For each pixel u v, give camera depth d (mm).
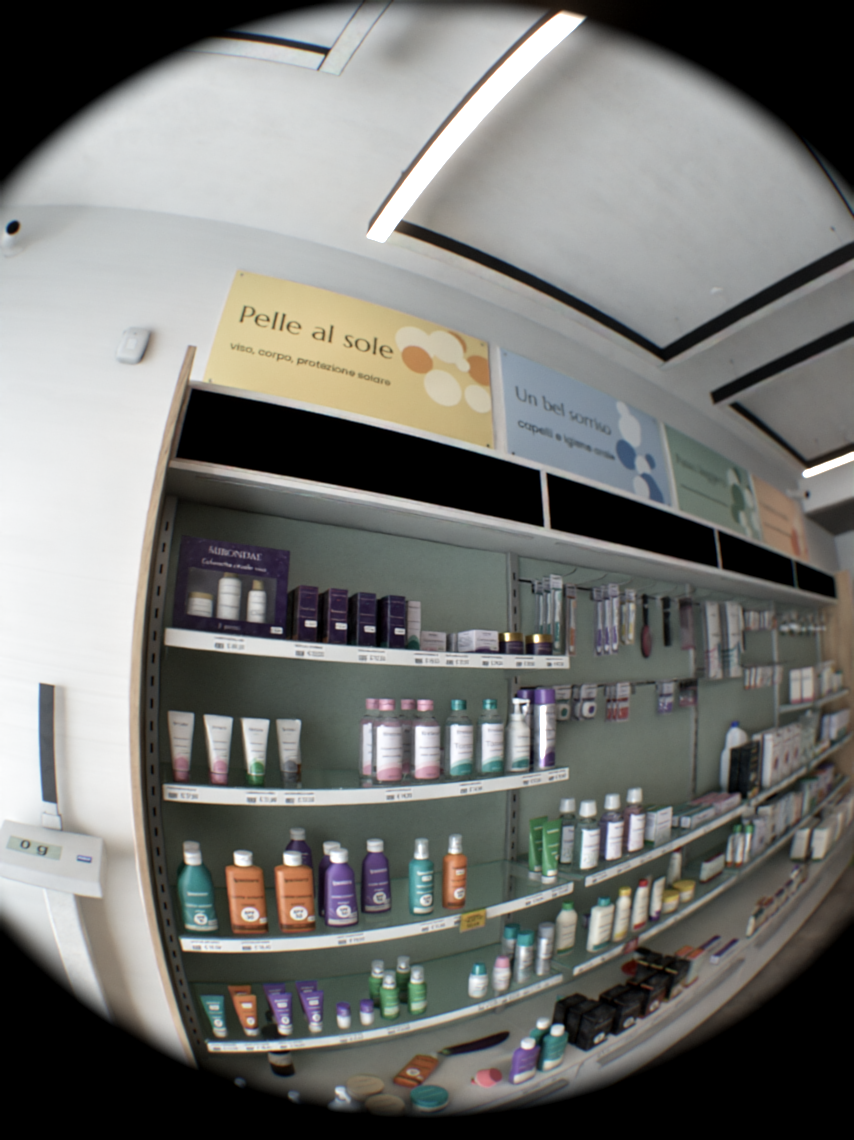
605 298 1751
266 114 947
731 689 2035
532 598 1556
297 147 1093
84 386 1059
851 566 3358
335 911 814
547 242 1498
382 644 1068
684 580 1918
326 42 716
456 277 1707
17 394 955
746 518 2456
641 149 1027
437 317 1675
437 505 1240
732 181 1041
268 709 1119
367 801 921
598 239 1450
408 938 1107
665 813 1288
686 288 1611
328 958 994
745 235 1258
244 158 1102
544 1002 1169
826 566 3211
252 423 1059
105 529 1035
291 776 933
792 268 1331
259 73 789
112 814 883
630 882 1511
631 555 1564
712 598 2079
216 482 1028
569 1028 911
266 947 704
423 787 983
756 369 1845
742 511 2446
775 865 1920
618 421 2010
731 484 2444
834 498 2875
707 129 870
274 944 713
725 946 1210
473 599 1453
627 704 1554
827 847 1738
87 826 842
